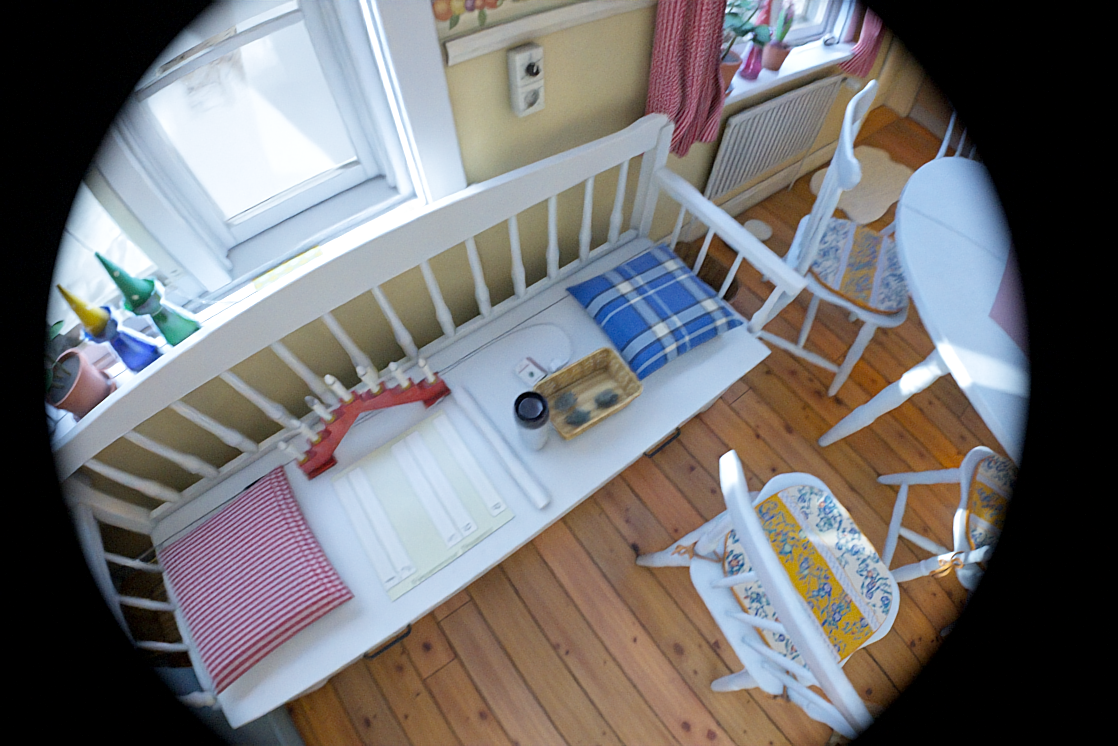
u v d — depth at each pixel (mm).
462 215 904
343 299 877
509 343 1222
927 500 1378
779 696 817
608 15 881
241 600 806
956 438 1483
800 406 1586
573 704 1153
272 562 847
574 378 1159
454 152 921
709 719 1111
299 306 820
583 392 1133
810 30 1429
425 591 912
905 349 1691
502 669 1206
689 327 1109
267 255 924
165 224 715
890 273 1309
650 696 1154
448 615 1285
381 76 756
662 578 1317
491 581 1332
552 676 1193
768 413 1578
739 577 675
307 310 840
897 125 2568
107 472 782
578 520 1417
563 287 1319
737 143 1504
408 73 733
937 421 1524
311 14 694
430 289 1023
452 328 1174
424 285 1200
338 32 698
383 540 963
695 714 1121
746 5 972
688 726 1106
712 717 1113
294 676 824
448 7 698
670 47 929
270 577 831
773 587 513
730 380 1140
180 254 774
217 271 851
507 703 1160
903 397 1100
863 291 1275
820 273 1315
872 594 858
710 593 904
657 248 1259
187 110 694
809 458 1485
